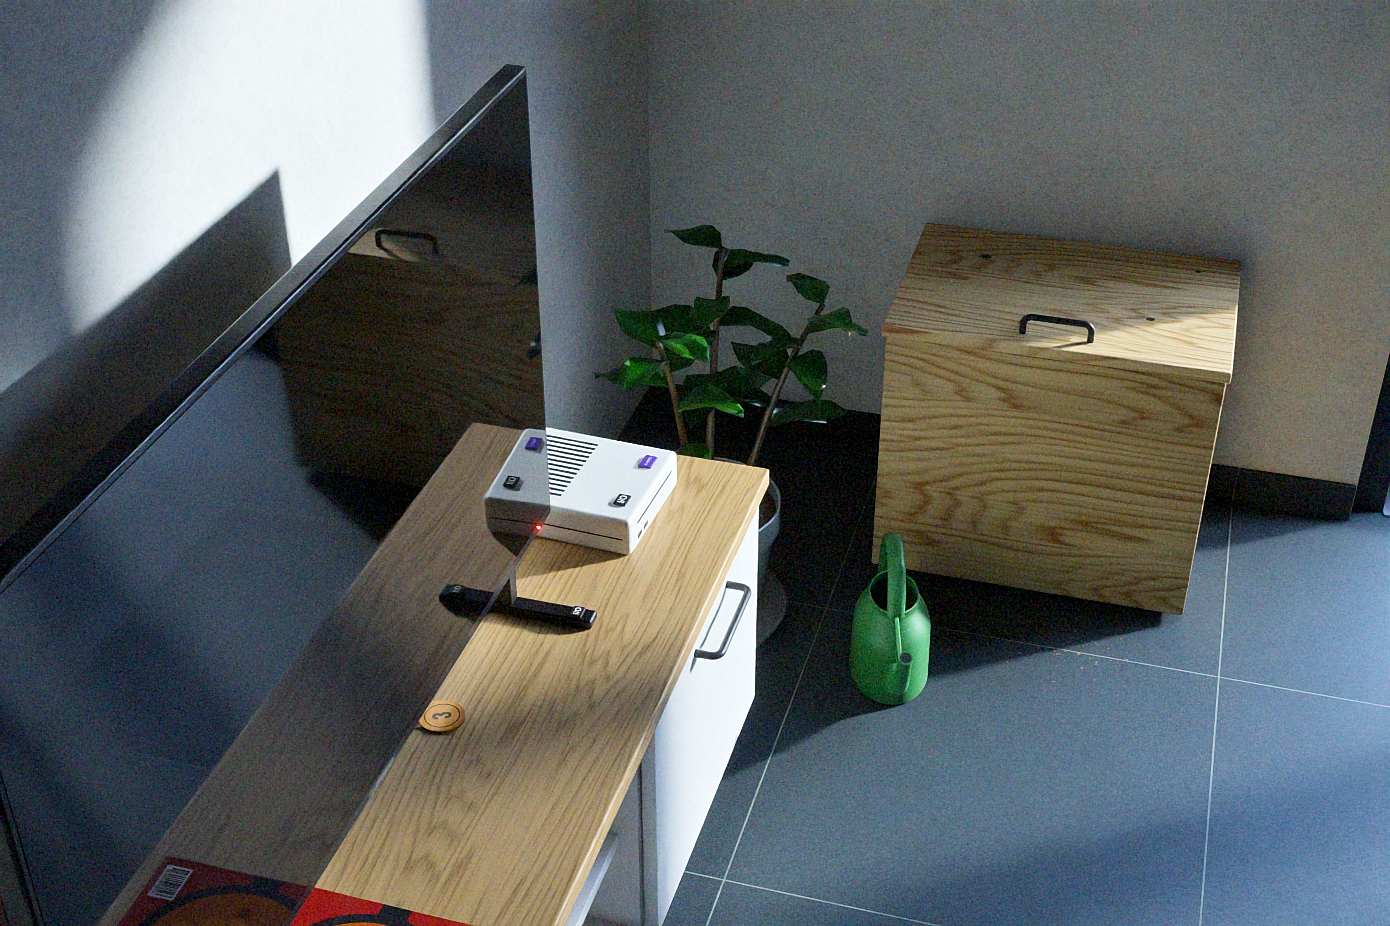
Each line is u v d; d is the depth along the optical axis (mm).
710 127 3028
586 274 2855
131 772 1300
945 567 2912
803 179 3031
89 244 1530
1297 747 2595
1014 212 2955
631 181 3012
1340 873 2389
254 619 1450
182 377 1320
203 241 1709
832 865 2402
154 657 1306
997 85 2848
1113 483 2740
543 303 2678
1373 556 2985
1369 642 2796
